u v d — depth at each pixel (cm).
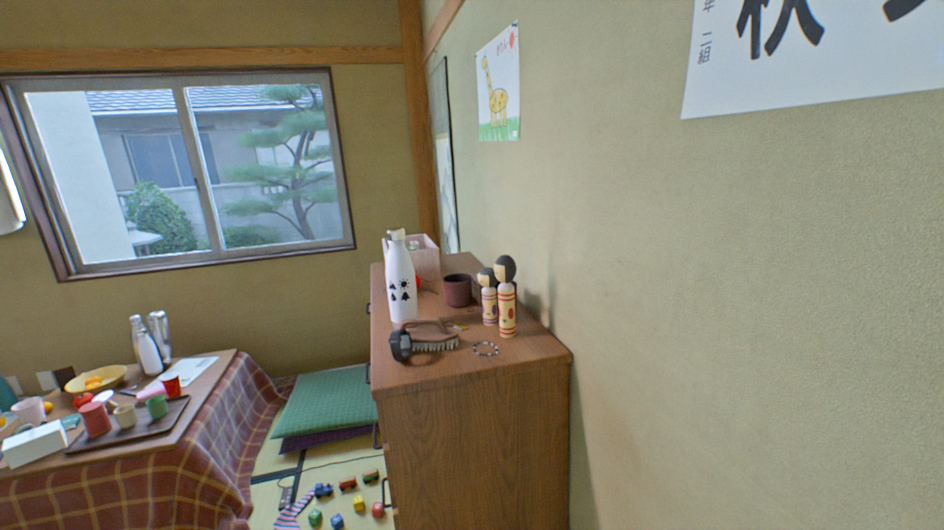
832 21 31.2
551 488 93.7
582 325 78.8
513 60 96.7
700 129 45.0
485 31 115.1
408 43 231.4
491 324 98.6
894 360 30.1
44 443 150.5
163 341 206.8
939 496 28.5
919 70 26.6
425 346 88.0
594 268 71.6
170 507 151.9
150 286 233.7
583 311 77.7
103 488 147.9
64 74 198.9
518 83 95.5
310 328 262.8
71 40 196.8
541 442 89.3
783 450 39.9
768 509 42.4
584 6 64.5
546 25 78.0
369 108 236.6
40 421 169.4
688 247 49.0
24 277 217.9
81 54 197.9
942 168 26.3
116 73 203.6
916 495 29.8
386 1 224.3
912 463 29.8
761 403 41.7
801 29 33.5
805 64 33.5
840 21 30.7
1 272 214.8
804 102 33.9
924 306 28.0
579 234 75.4
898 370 29.9
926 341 28.1
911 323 28.8
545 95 82.3
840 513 35.3
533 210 96.3
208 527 157.6
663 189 52.0
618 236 63.1
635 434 65.3
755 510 44.1
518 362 81.6
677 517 57.4
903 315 29.2
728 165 42.0
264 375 234.1
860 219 31.1
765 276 39.5
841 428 34.3
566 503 96.1
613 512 75.8
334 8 219.3
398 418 79.0
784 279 37.6
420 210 258.4
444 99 180.9
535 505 93.9
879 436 31.7
